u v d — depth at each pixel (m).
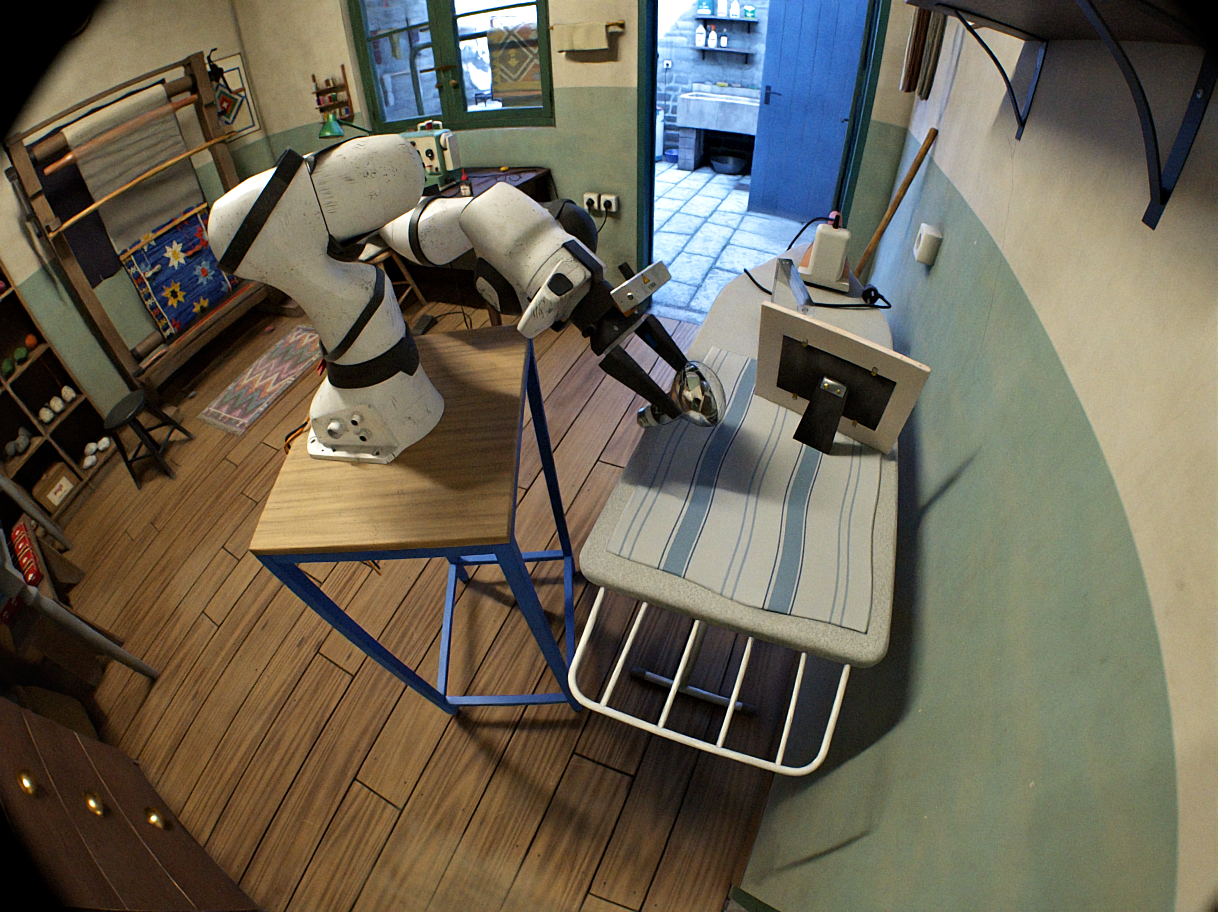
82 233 1.344
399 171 0.411
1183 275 0.184
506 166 2.061
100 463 1.670
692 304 2.556
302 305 0.451
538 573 1.490
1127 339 0.252
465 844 0.965
